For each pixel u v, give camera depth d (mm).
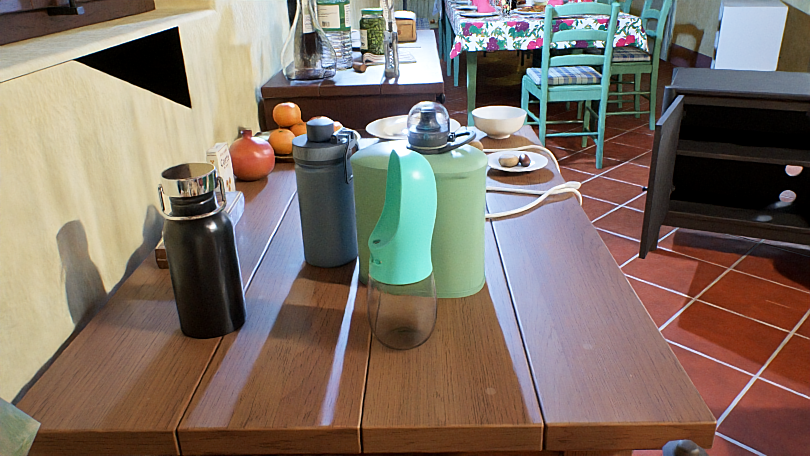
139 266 865
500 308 736
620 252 2546
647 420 557
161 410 589
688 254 2512
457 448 568
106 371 647
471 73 3903
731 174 2689
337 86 1539
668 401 579
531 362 639
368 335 693
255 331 707
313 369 639
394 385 612
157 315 745
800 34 4258
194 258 657
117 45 864
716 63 4057
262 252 894
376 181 729
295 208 1045
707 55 5647
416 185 585
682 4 6161
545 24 3203
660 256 2503
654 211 2096
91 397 609
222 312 691
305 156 781
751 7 3867
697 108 2650
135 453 576
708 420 555
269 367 645
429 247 634
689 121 2682
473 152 727
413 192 585
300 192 812
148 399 604
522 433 560
